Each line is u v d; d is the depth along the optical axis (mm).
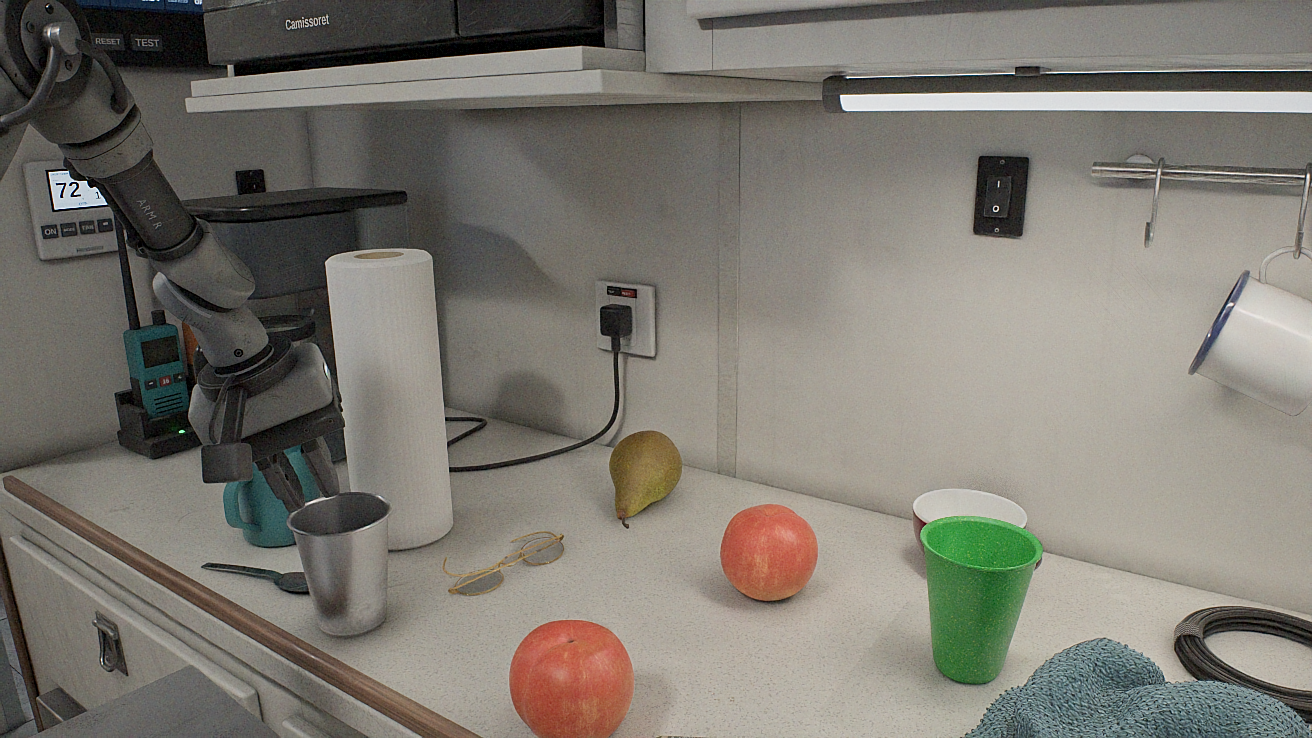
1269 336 613
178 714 657
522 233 1141
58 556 999
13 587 1146
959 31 501
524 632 723
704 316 1009
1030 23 478
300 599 775
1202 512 755
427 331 830
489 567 771
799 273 928
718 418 1028
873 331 895
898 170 843
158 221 535
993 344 828
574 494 990
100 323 1141
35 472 1066
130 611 887
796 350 951
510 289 1176
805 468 978
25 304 1064
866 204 869
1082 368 787
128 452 1131
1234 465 732
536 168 1102
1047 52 477
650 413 1087
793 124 893
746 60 581
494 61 614
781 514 758
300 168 1348
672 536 888
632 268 1052
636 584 797
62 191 1066
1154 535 782
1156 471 769
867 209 869
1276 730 473
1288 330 609
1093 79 541
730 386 1009
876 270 879
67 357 1114
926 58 515
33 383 1084
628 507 915
